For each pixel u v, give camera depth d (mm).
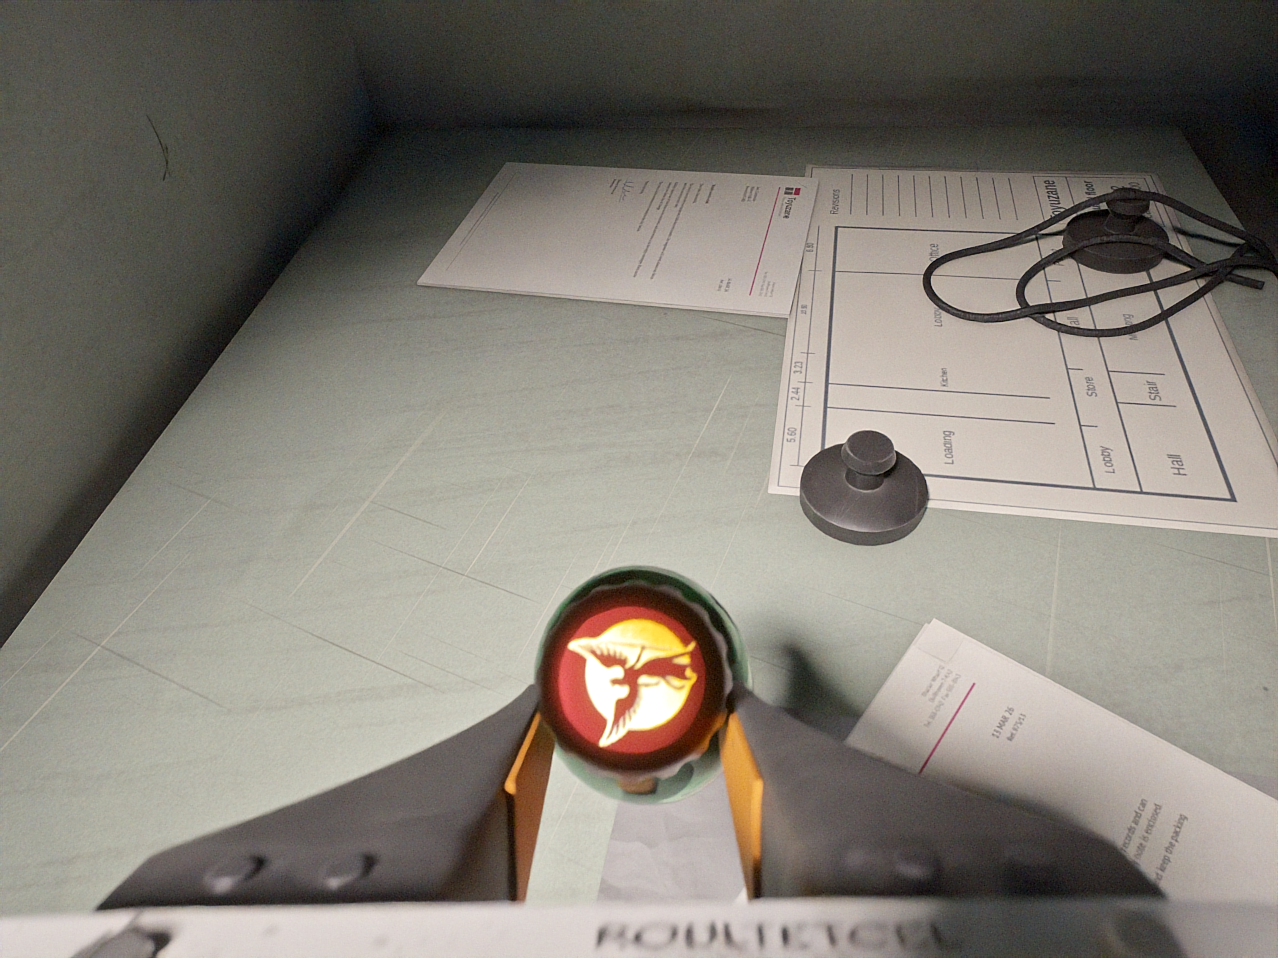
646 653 136
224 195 697
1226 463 526
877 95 863
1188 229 704
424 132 919
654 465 554
